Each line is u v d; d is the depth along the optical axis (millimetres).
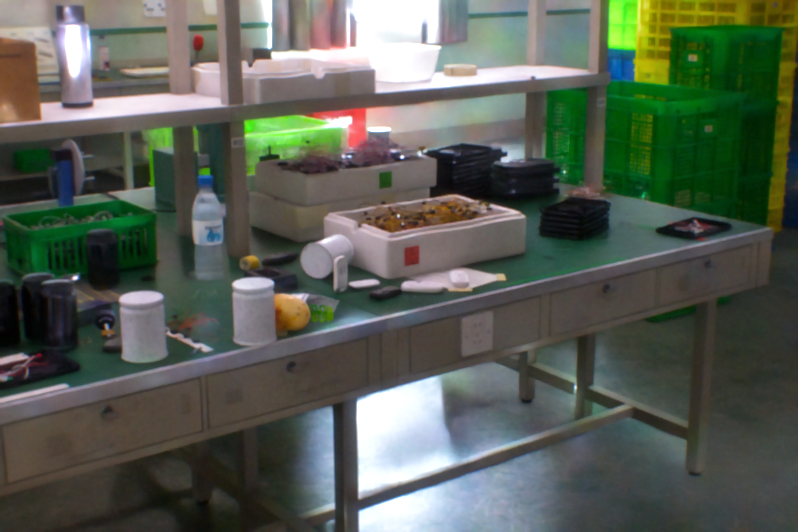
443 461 3363
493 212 2766
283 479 3251
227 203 2684
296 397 2146
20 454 1836
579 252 2728
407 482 2914
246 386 2073
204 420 2034
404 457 3391
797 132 6120
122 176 6765
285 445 3477
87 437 1902
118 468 3324
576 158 4822
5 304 2035
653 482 3225
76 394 1870
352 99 2793
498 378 4023
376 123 8545
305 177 2799
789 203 6221
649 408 3386
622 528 2967
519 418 3674
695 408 3212
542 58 3514
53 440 1866
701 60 4945
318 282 2484
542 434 3204
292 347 2112
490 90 3056
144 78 6652
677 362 4175
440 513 3050
